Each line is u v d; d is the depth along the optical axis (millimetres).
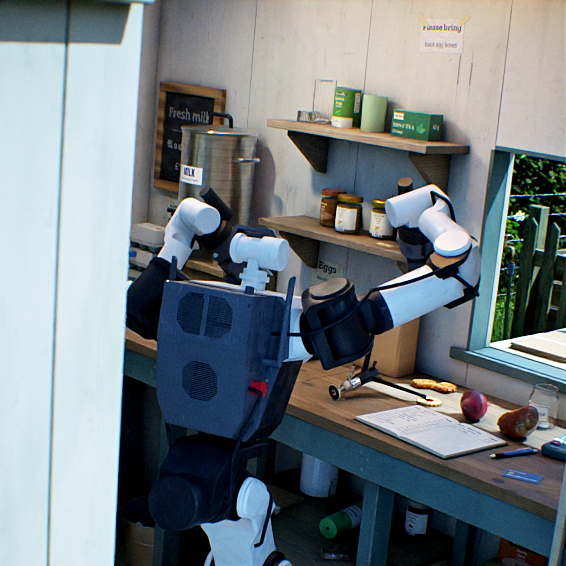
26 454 934
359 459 2843
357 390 3148
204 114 3884
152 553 3784
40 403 940
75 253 945
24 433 926
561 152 2947
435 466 2668
